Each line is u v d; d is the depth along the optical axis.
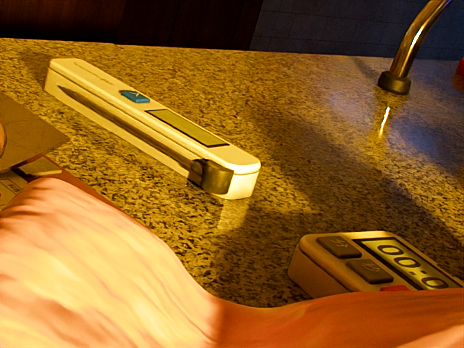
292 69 0.762
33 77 0.558
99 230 0.332
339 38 3.854
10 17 2.010
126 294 0.313
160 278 0.336
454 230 0.519
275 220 0.460
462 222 0.535
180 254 0.397
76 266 0.307
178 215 0.433
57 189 0.346
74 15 2.120
